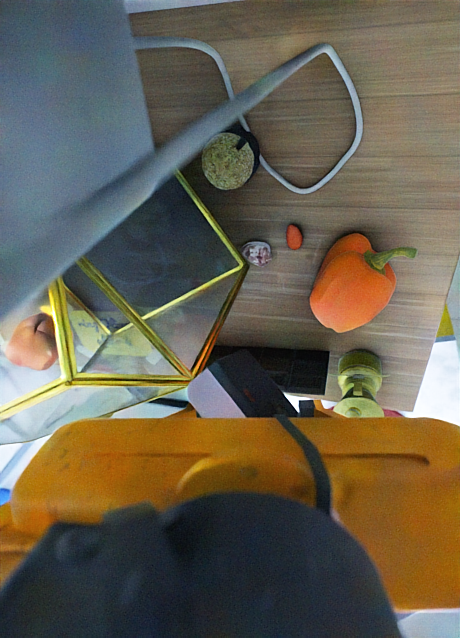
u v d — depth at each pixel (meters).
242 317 0.493
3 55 0.080
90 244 0.118
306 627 0.068
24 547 0.136
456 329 1.444
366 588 0.086
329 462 0.164
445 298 0.409
